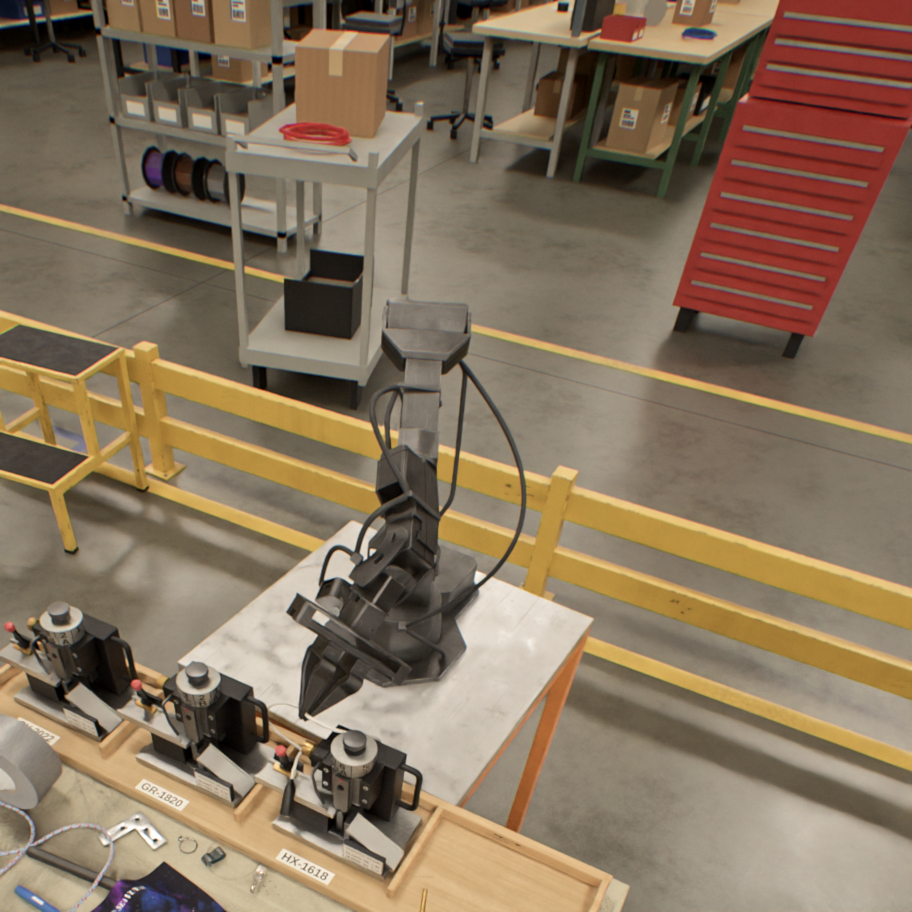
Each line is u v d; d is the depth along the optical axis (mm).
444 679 1141
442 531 2559
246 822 930
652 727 2234
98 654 990
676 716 2266
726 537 2133
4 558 2620
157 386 2739
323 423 2507
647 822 2014
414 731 1072
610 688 2331
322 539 2764
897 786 2127
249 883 897
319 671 825
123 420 2926
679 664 2412
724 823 2022
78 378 2398
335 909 880
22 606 2465
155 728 946
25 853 911
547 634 1215
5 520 2761
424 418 855
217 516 2829
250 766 972
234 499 2906
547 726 1415
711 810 2048
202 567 2632
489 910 866
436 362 873
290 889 894
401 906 865
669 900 1866
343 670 880
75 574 2580
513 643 1199
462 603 1242
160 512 2832
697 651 2455
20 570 2582
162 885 883
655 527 2200
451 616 1220
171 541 2720
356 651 837
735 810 2051
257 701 914
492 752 1053
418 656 1145
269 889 893
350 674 840
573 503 2272
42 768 899
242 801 950
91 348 2528
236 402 2619
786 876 1924
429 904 868
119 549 2678
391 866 881
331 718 1082
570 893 884
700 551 2183
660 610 2364
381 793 892
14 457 2557
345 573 1295
